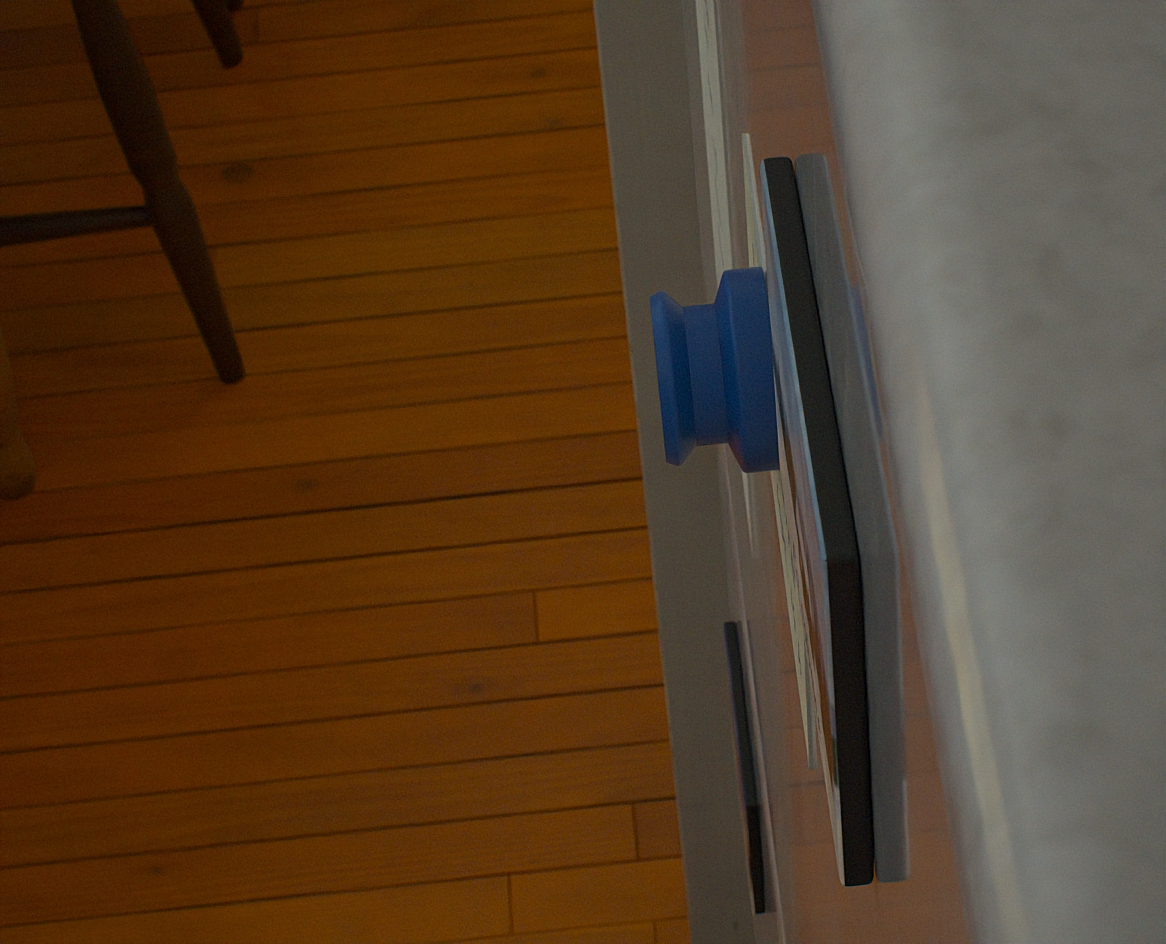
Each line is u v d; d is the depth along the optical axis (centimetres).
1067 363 27.5
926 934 29.6
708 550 129.8
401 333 264.0
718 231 72.4
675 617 132.8
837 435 35.2
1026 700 25.3
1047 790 24.7
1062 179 29.0
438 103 282.6
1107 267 28.2
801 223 38.1
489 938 224.2
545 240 270.3
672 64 110.8
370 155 278.6
